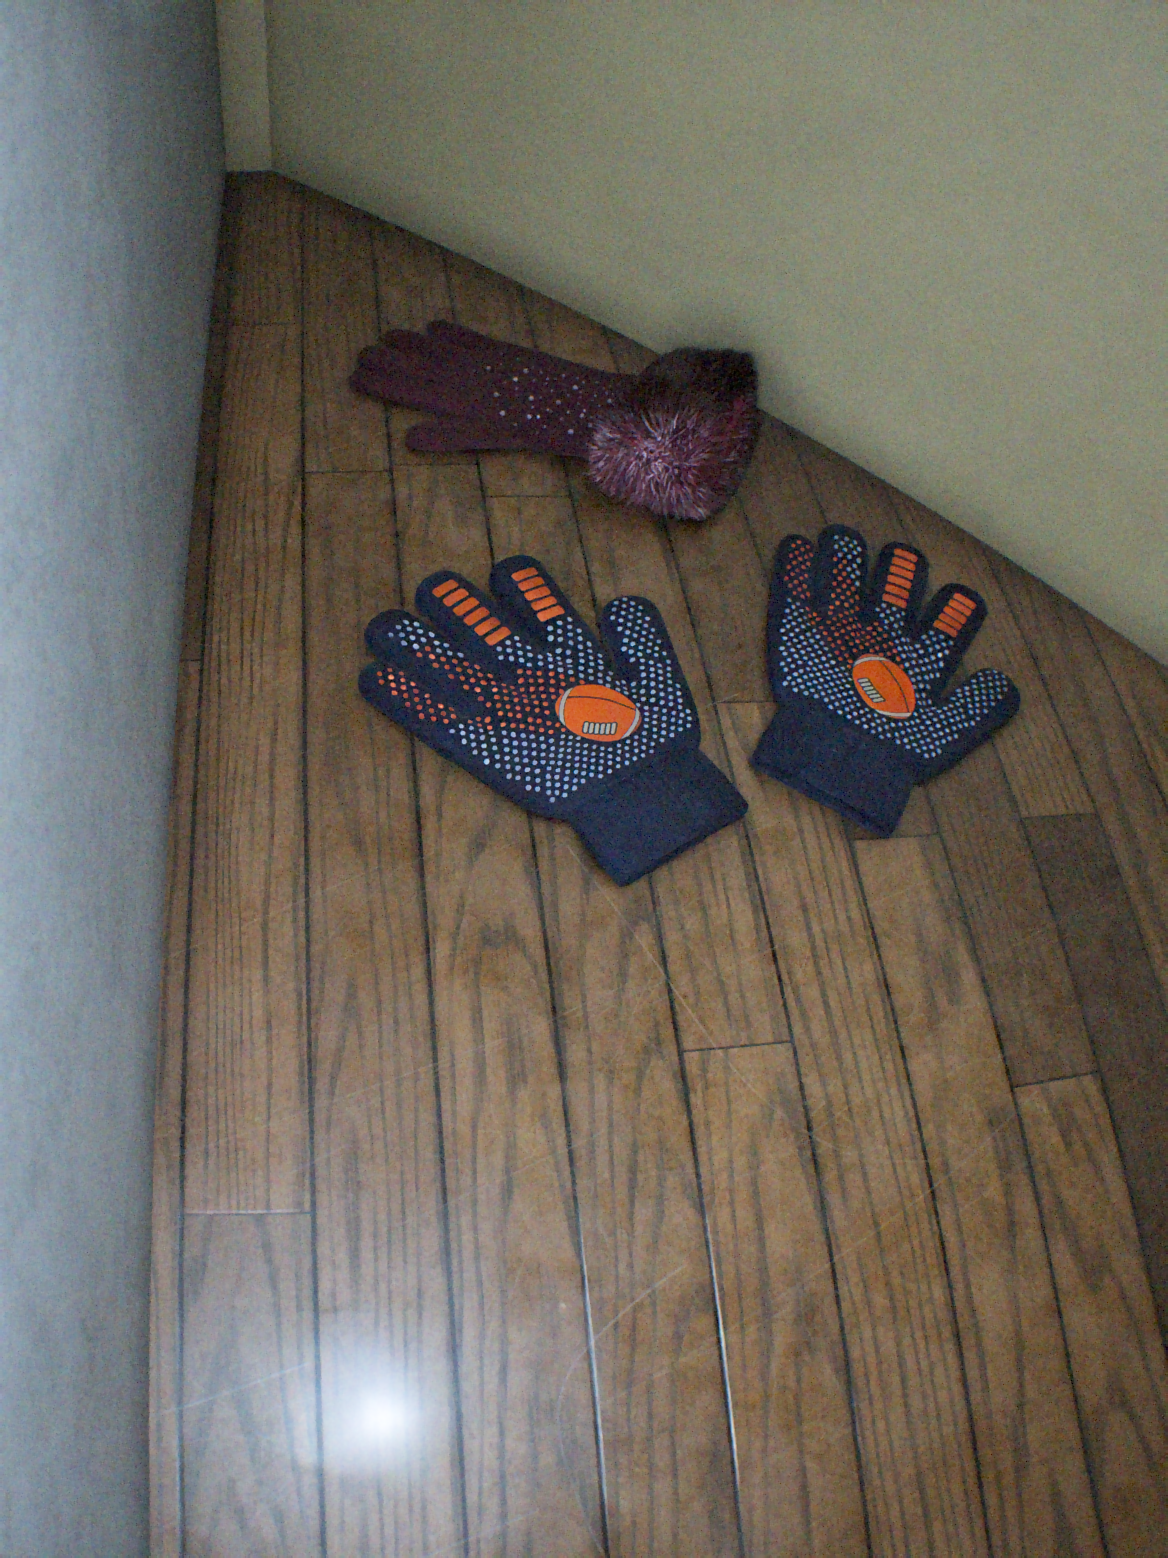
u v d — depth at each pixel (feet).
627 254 2.555
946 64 1.717
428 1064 1.680
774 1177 1.573
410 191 2.894
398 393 2.518
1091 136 1.610
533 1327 1.454
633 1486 1.319
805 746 1.957
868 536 2.342
